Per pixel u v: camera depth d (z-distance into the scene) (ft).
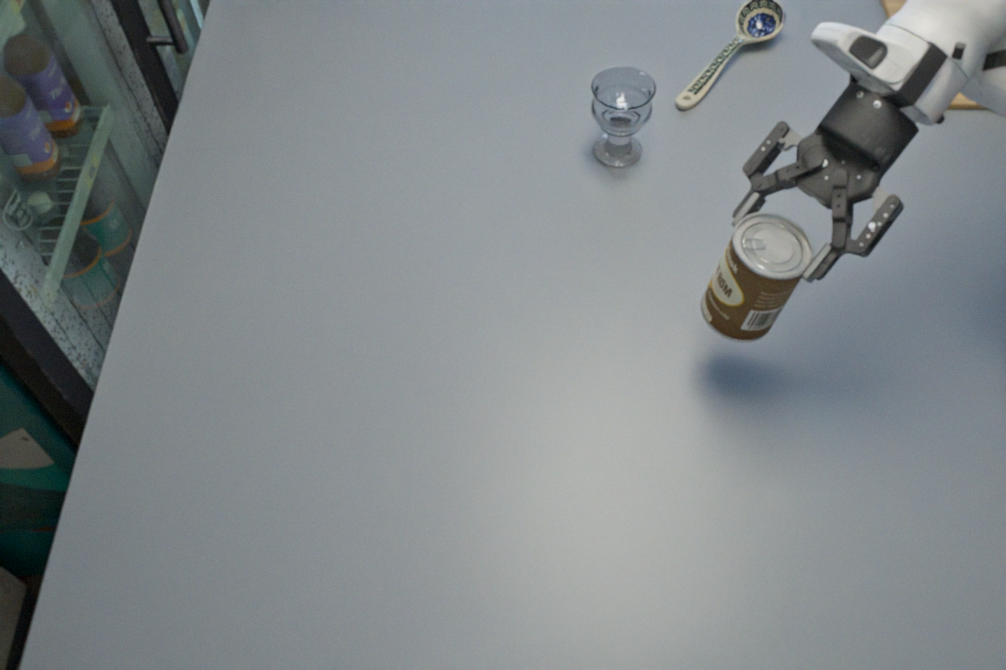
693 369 3.318
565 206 3.766
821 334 3.381
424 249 3.668
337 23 4.472
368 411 3.269
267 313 3.521
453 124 4.053
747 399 3.242
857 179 2.717
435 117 4.081
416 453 3.171
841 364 3.307
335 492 3.101
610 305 3.486
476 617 2.851
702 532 2.977
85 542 3.029
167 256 3.696
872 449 3.117
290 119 4.109
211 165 3.969
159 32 5.854
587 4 4.485
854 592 2.849
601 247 3.642
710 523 2.993
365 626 2.847
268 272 3.632
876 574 2.877
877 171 2.696
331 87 4.216
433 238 3.697
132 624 2.872
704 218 3.706
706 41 4.304
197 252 3.702
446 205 3.792
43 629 2.870
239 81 4.264
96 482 3.150
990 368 3.275
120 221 5.367
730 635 2.791
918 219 3.667
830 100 4.060
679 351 3.362
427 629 2.835
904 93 2.547
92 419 3.289
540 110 4.083
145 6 5.838
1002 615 2.789
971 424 3.155
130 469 3.173
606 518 3.016
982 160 3.834
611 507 3.037
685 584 2.885
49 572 2.974
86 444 3.233
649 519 3.009
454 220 3.746
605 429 3.197
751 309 2.916
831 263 2.757
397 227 3.736
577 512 3.031
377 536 3.009
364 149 3.987
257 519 3.056
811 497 3.030
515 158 3.926
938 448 3.109
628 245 3.643
